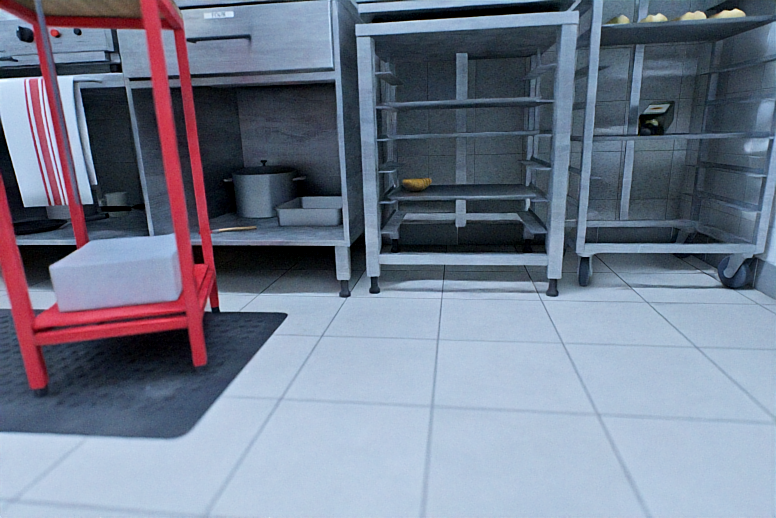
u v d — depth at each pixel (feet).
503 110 6.528
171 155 3.003
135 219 6.374
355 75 5.005
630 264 5.833
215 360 3.602
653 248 4.755
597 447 2.541
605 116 6.376
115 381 3.334
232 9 4.279
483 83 6.474
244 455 2.562
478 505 2.174
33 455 2.615
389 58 5.605
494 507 2.160
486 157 6.716
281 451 2.586
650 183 6.515
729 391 3.030
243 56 4.371
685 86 6.160
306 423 2.829
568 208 6.744
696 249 4.703
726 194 5.401
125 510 2.208
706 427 2.680
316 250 7.005
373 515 2.136
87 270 3.236
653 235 6.658
